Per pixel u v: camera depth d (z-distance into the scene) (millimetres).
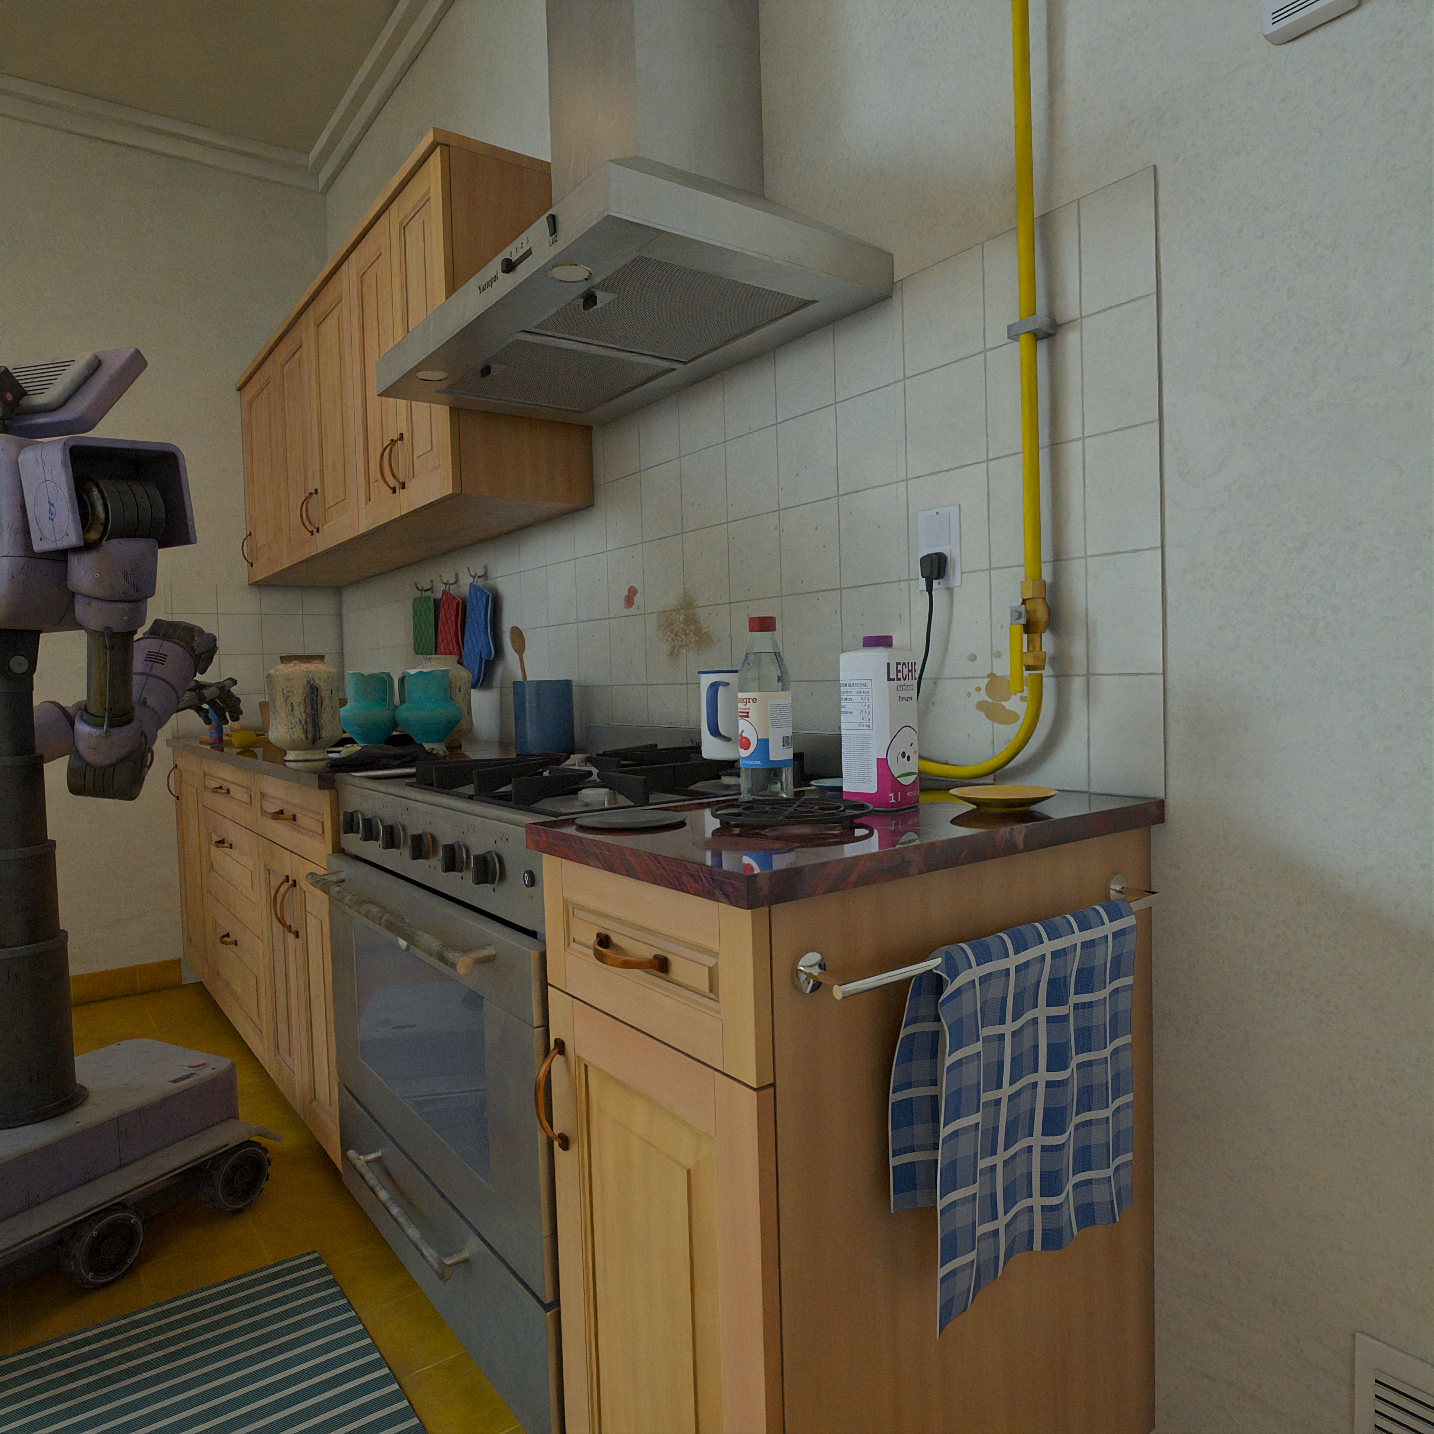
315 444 2872
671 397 1980
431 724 2349
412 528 2498
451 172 2040
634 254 1332
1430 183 938
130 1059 2109
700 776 1485
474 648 2732
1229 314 1098
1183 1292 1194
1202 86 1108
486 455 2095
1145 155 1167
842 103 1565
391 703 2427
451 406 2016
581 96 1711
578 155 1729
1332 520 1024
